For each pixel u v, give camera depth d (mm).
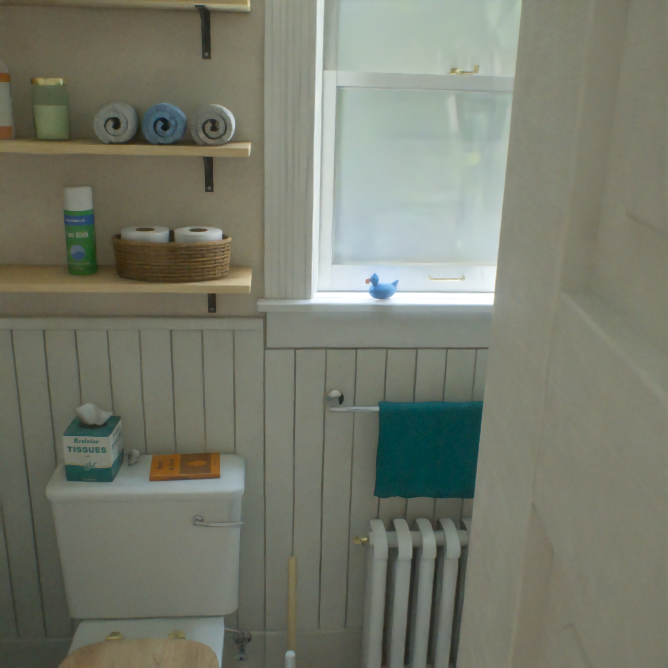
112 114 1579
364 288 1980
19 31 1666
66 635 2158
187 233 1699
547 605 306
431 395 2013
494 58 1890
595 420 221
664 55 196
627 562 193
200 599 1921
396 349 1965
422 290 1995
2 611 2116
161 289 1682
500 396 355
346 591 2202
